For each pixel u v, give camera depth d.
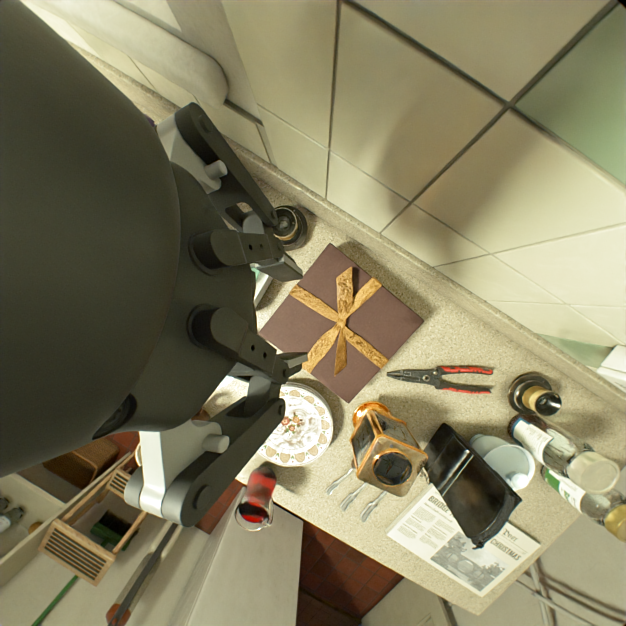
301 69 0.133
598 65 0.067
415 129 0.127
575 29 0.063
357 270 0.306
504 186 0.128
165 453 0.052
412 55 0.095
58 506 1.076
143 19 0.171
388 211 0.229
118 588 1.111
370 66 0.109
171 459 0.053
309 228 0.358
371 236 0.300
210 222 0.067
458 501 0.297
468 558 0.415
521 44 0.074
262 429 0.082
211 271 0.064
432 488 0.399
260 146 0.259
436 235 0.218
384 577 1.502
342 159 0.193
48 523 1.003
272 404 0.093
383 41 0.096
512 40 0.074
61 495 1.297
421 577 0.436
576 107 0.080
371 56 0.105
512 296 0.243
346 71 0.119
